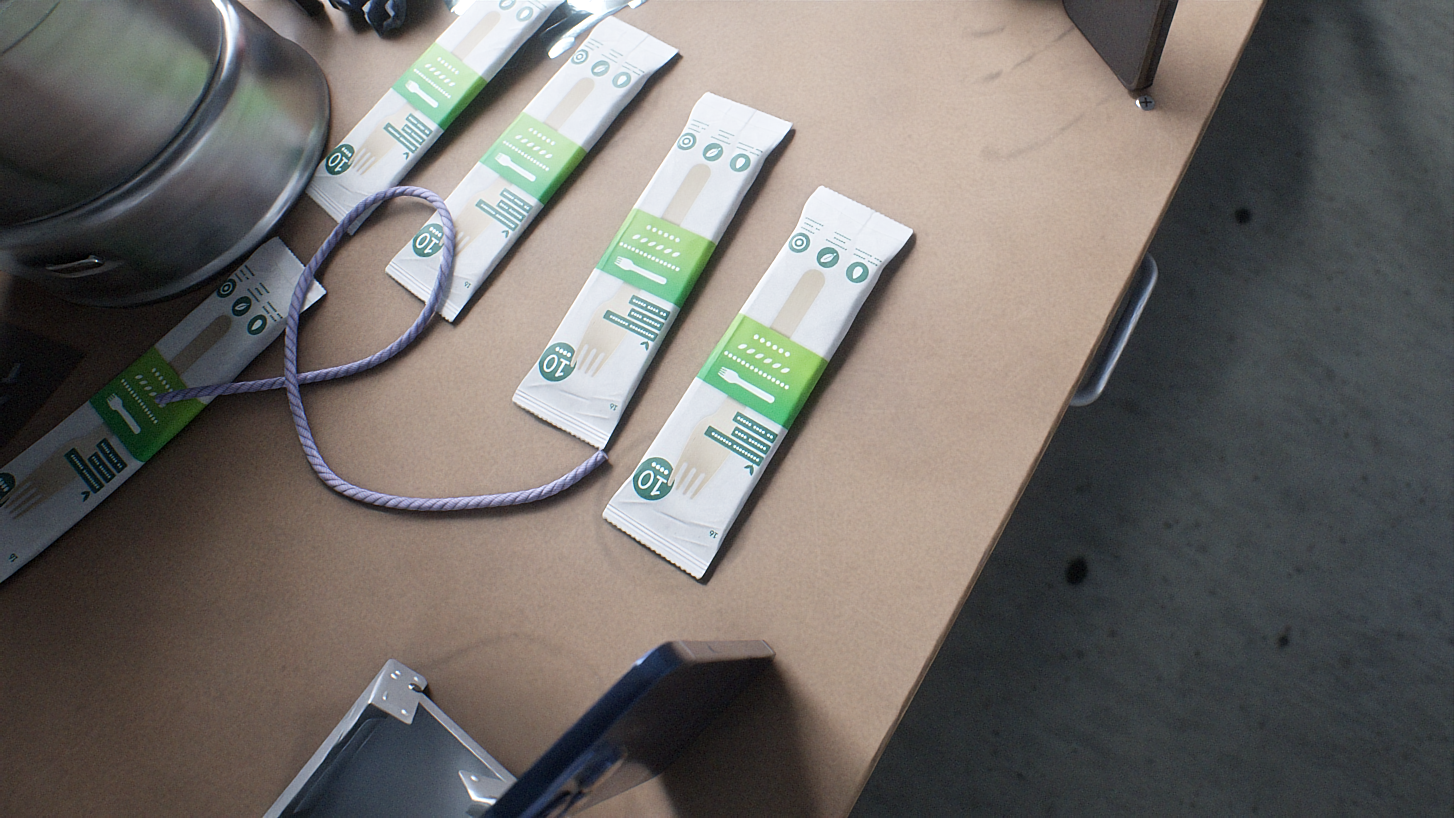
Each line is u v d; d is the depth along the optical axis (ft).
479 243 1.419
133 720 1.102
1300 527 3.979
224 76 1.311
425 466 1.271
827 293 1.380
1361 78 5.127
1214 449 4.147
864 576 1.220
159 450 1.268
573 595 1.195
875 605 1.202
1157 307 4.469
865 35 1.640
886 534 1.247
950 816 3.429
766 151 1.503
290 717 1.106
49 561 1.193
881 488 1.277
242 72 1.339
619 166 1.511
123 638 1.147
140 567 1.190
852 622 1.191
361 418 1.301
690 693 0.879
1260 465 4.112
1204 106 1.579
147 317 1.368
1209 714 3.616
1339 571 3.887
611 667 1.153
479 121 1.552
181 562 1.194
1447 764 3.504
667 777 1.092
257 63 1.378
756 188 1.495
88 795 1.066
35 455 1.242
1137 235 1.464
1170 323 4.431
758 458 1.272
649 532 1.230
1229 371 4.321
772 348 1.343
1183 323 4.432
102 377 1.320
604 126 1.525
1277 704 3.630
